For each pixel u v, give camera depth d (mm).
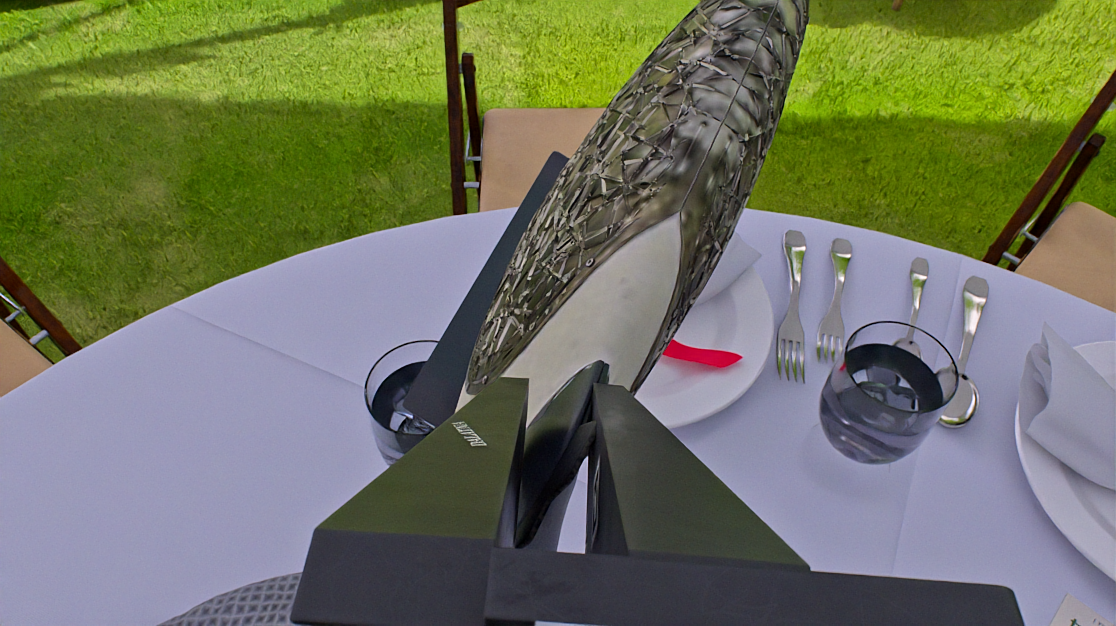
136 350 752
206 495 666
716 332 758
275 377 735
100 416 710
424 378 405
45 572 628
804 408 719
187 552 638
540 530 177
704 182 214
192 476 676
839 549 642
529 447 180
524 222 425
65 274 1795
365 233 1873
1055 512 639
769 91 240
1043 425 663
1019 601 618
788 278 808
